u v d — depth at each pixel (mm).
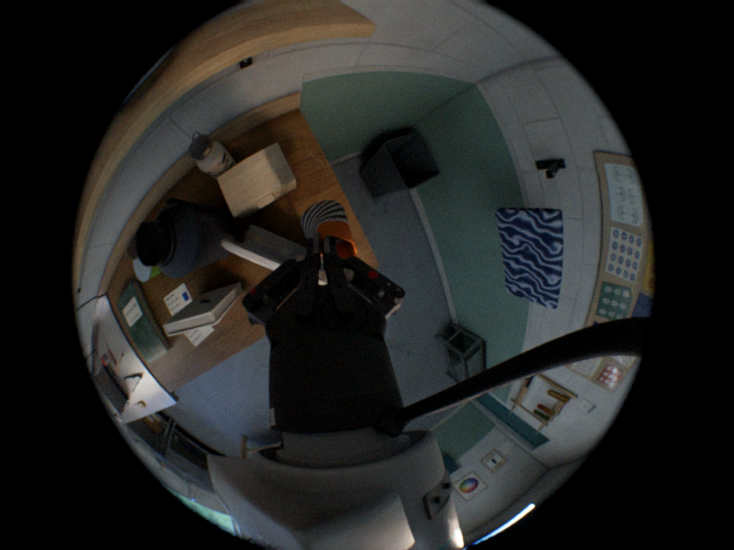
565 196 400
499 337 1303
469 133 693
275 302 127
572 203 377
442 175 1077
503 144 564
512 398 1325
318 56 196
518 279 617
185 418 1040
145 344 269
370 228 1459
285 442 55
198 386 1129
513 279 646
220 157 251
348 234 206
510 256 613
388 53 236
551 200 486
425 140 996
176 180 280
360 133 847
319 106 428
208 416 1189
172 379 349
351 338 83
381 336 114
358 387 66
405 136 872
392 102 570
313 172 433
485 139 636
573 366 501
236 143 338
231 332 432
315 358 72
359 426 53
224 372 1233
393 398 71
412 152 1056
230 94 181
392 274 1608
